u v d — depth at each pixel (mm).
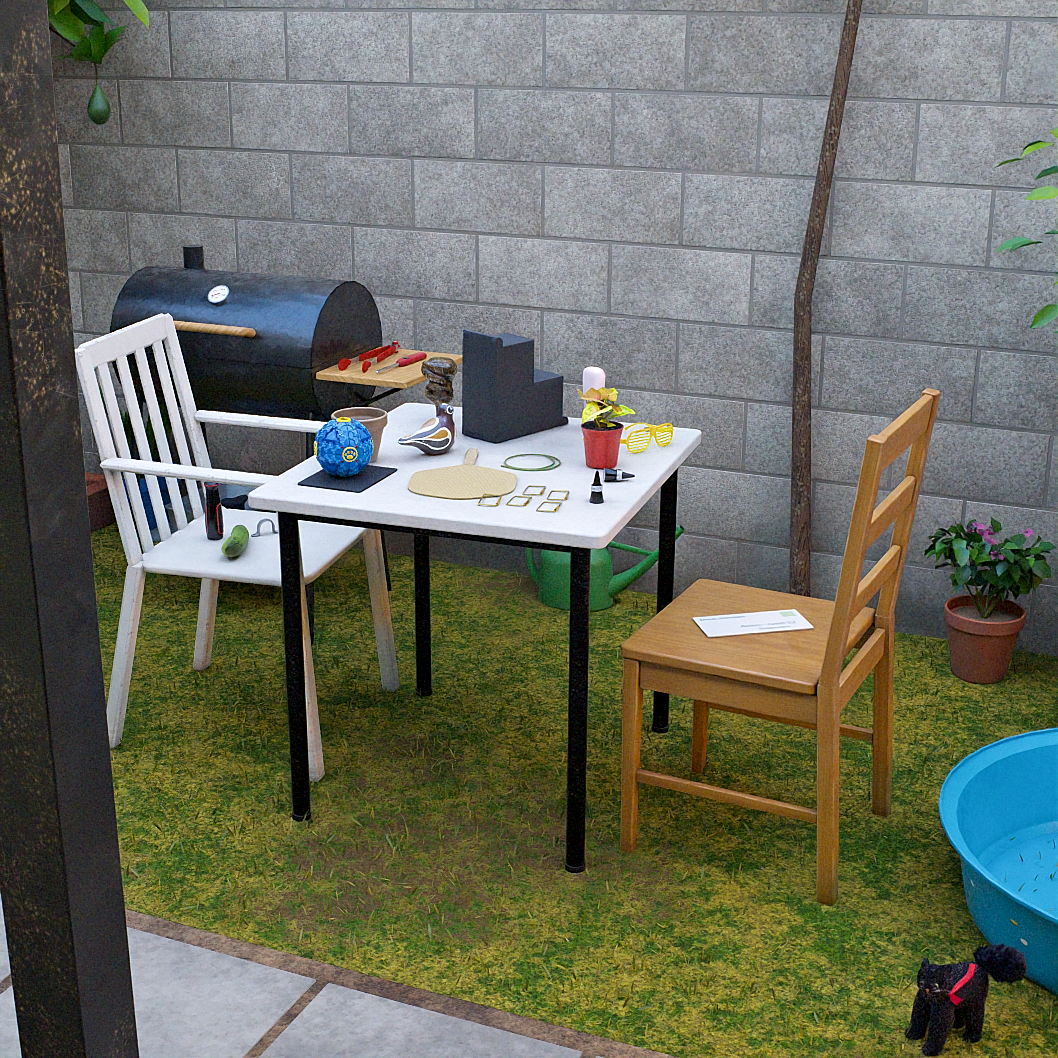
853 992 2716
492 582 4618
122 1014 1315
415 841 3200
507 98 4264
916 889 3034
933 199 3901
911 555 4193
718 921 2927
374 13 4344
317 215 4601
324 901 2950
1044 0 3666
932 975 2527
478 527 2882
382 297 4599
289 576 3100
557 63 4180
